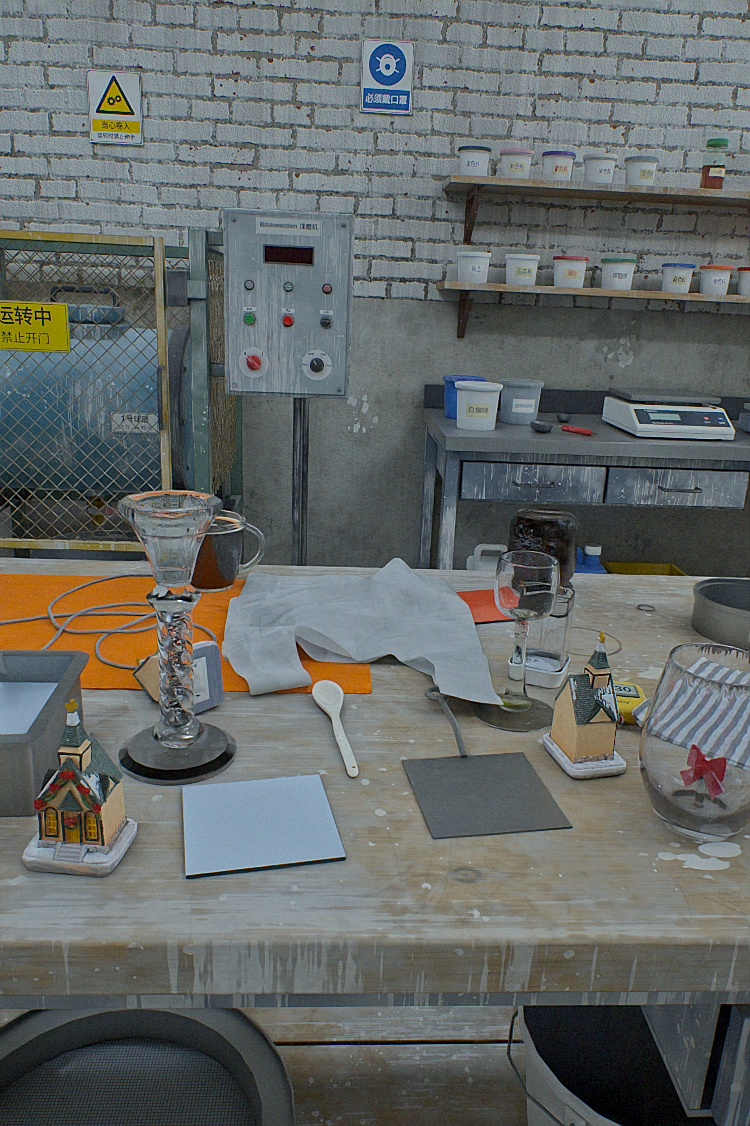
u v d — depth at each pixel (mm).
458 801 612
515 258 2638
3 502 2633
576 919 502
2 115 2592
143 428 2224
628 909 512
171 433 2221
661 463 2417
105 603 965
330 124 2648
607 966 493
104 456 2080
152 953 473
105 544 2134
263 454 2943
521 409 2587
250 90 2608
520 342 2876
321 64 2597
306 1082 1103
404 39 2589
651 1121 1055
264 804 594
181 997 514
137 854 541
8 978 473
